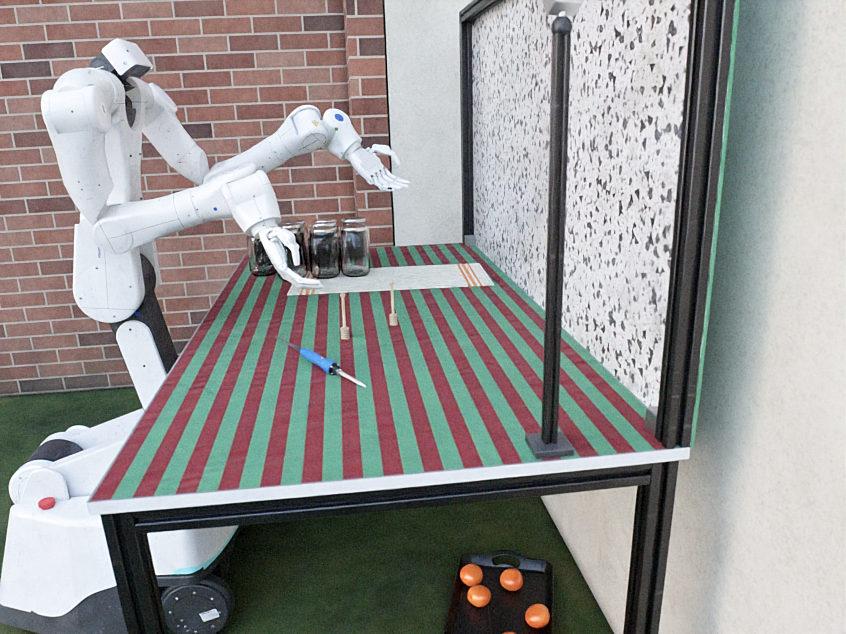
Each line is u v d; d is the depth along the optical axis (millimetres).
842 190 803
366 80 2586
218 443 1052
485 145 2237
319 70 2995
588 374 1277
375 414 1137
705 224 882
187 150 1752
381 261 2306
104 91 1325
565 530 2022
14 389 3264
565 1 793
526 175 1770
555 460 969
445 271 2116
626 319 1193
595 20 1230
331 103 3046
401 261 2296
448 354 1406
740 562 1082
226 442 1054
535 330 1540
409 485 949
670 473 1013
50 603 1612
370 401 1189
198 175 1780
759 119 955
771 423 979
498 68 1985
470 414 1126
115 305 1547
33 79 2849
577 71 1343
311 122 1720
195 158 1765
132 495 911
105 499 902
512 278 1999
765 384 988
